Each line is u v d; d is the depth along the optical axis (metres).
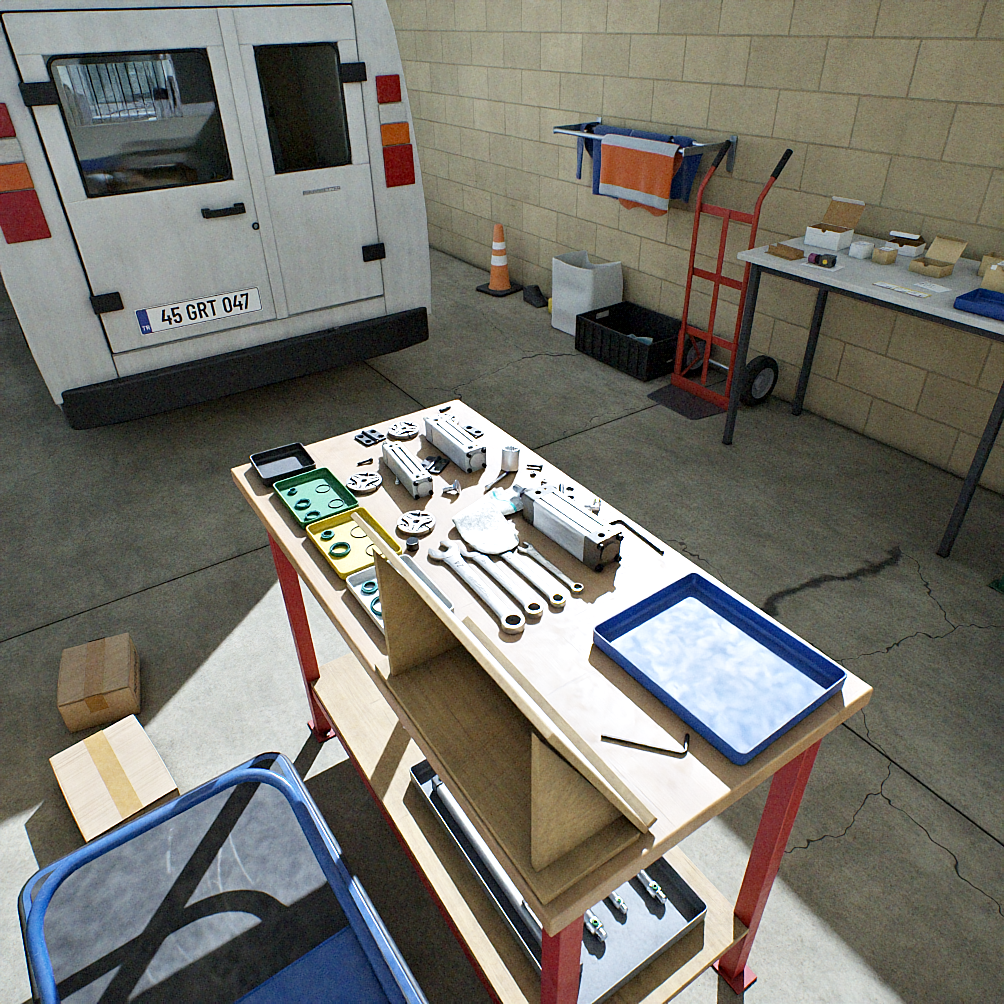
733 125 3.550
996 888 1.715
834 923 1.659
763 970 1.582
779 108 3.325
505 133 5.049
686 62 3.657
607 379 4.088
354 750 1.816
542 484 1.467
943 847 1.801
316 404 3.912
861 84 2.996
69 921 1.515
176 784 1.998
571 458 3.385
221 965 1.438
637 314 4.454
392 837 1.856
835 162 3.190
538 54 4.524
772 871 1.351
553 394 3.946
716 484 3.176
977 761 2.000
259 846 1.642
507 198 5.272
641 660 1.145
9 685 2.309
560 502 1.408
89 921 1.514
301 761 2.050
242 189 3.054
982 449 2.482
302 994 1.359
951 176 2.829
